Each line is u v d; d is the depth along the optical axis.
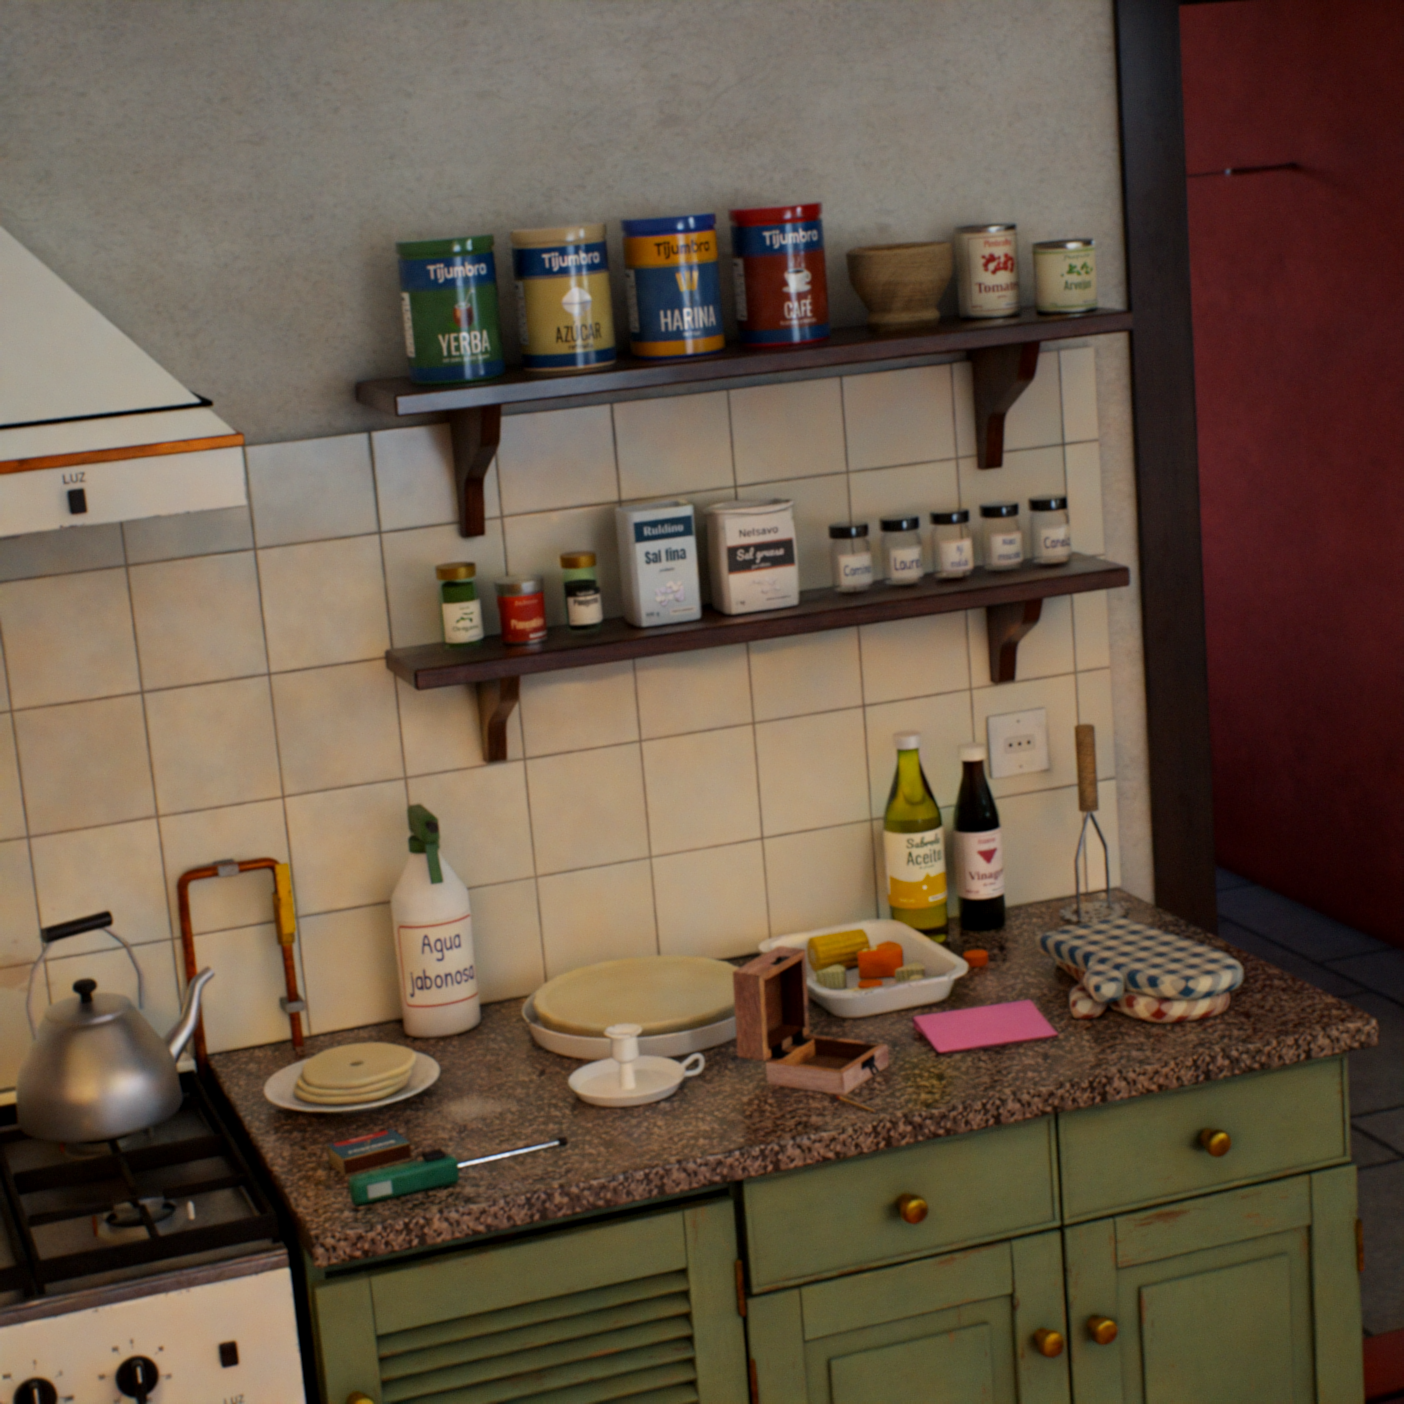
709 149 3.460
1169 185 3.658
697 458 3.513
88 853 3.347
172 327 3.284
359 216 3.333
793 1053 3.213
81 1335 2.829
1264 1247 3.299
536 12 3.361
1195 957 3.350
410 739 3.453
